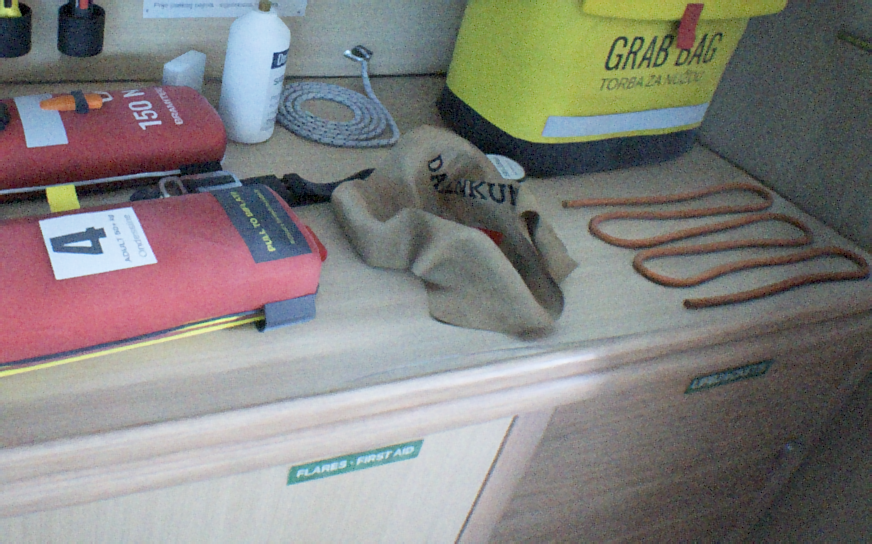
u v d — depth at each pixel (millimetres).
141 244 515
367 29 957
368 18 949
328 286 598
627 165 836
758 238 747
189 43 887
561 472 640
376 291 600
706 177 855
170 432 431
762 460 784
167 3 854
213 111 710
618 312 614
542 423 580
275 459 464
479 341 562
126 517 472
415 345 550
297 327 551
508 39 766
